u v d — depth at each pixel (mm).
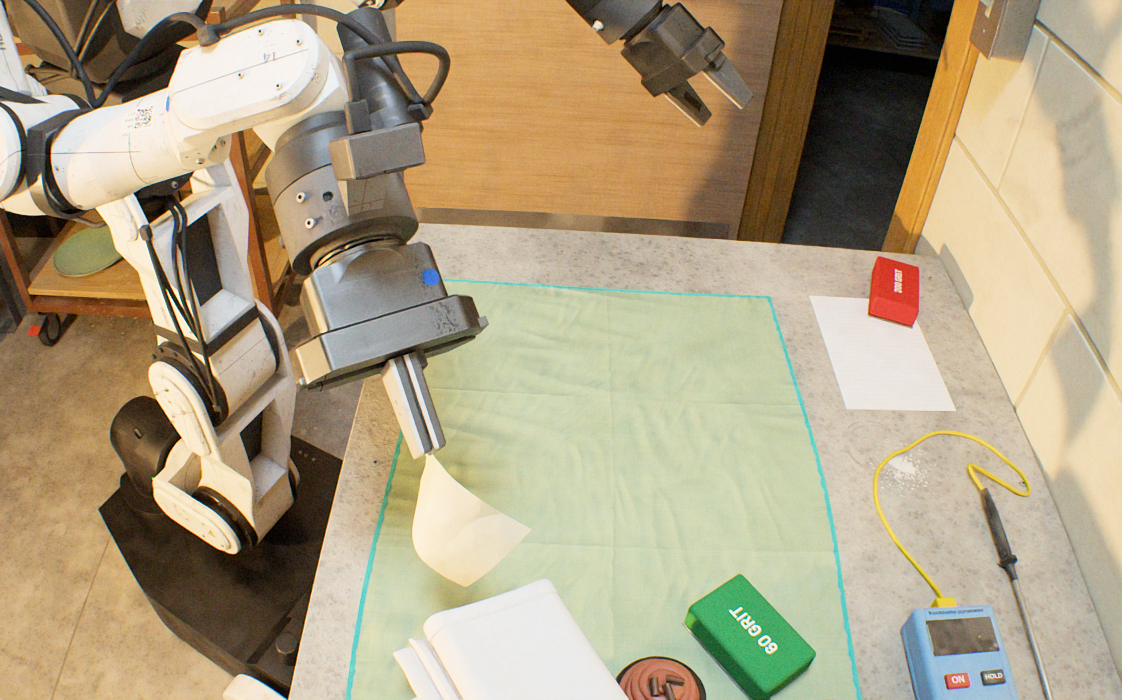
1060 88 718
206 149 526
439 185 2123
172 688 1364
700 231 2195
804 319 898
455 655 507
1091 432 662
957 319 914
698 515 694
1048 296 750
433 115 1989
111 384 1937
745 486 720
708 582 644
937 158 989
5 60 541
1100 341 657
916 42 3364
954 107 939
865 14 3647
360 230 498
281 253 2042
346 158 420
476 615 535
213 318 1049
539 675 510
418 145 431
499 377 808
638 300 907
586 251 971
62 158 530
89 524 1618
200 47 496
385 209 497
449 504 514
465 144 2042
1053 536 681
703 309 901
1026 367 788
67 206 561
